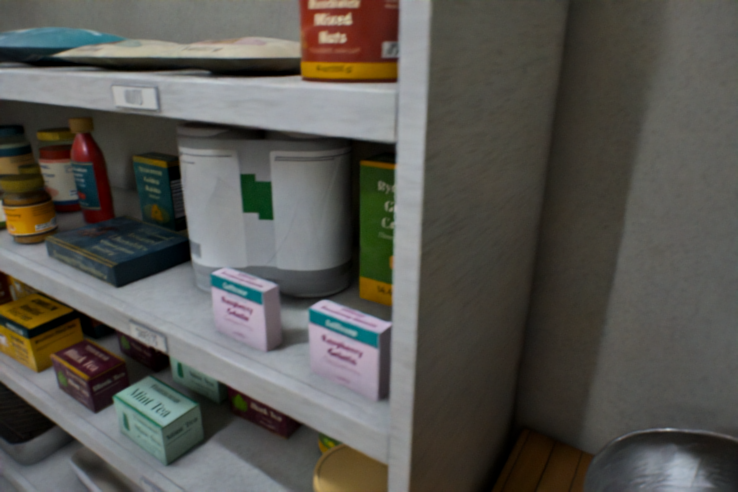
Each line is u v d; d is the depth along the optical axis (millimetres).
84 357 909
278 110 394
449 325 443
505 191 506
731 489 569
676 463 582
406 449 425
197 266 677
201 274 676
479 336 530
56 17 1161
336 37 392
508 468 697
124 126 1137
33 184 831
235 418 868
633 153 584
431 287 391
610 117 587
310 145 597
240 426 849
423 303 383
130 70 656
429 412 444
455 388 495
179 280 722
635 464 576
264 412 828
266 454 791
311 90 371
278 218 633
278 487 731
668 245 592
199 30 917
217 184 621
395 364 404
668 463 583
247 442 815
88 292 685
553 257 673
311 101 374
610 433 702
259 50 489
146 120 1085
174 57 504
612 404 688
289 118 390
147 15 984
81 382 868
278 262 654
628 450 570
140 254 723
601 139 599
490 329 561
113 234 802
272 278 664
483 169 438
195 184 627
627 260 622
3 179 825
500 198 497
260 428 845
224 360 540
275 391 505
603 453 548
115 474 1191
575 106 604
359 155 801
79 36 767
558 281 679
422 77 319
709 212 560
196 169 619
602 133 596
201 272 675
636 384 661
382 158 618
